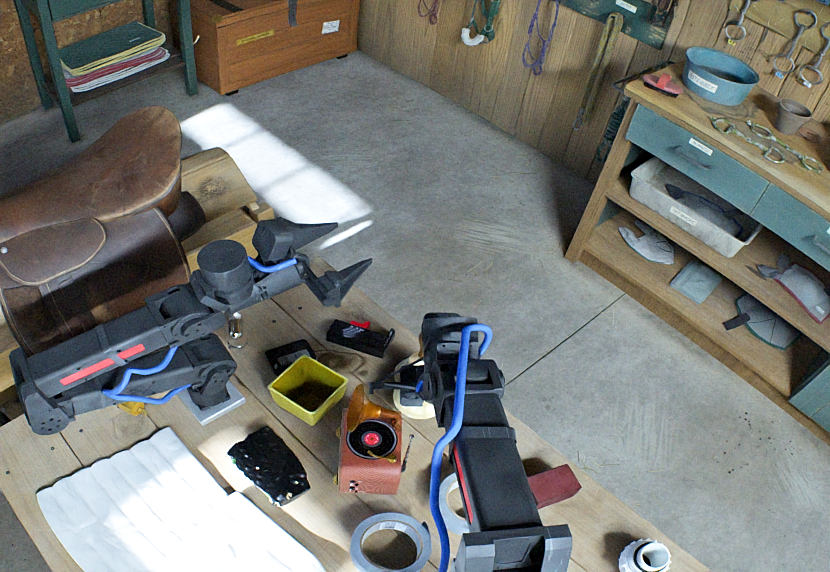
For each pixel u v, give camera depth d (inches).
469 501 21.20
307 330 45.63
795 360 81.22
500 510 20.18
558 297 91.20
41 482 35.05
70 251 41.49
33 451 36.41
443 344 28.78
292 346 43.86
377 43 128.72
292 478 37.06
